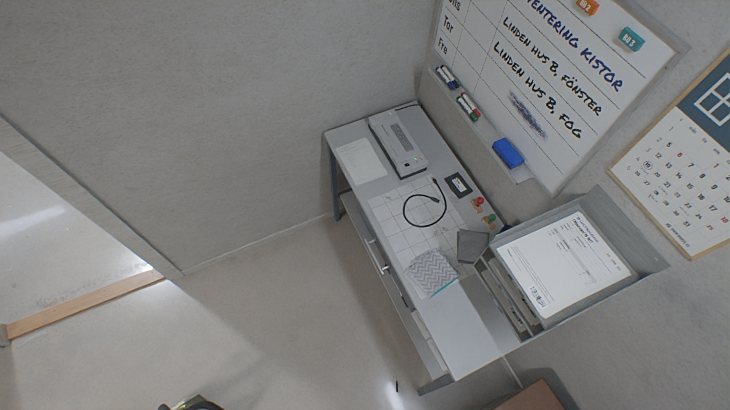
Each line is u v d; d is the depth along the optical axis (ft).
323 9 4.428
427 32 5.416
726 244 2.847
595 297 3.553
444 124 5.995
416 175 5.678
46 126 4.144
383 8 4.773
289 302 7.696
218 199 6.415
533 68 3.876
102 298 7.595
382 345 7.343
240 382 6.994
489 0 4.094
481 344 4.560
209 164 5.657
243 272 7.973
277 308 7.635
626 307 3.969
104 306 7.593
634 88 3.018
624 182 3.410
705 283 3.120
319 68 5.096
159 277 7.815
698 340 3.368
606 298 3.367
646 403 4.224
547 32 3.567
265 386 6.970
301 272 7.997
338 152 5.821
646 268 3.557
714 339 3.231
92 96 4.092
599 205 3.780
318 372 7.097
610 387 4.674
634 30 2.863
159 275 7.835
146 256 6.773
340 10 4.534
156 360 7.144
